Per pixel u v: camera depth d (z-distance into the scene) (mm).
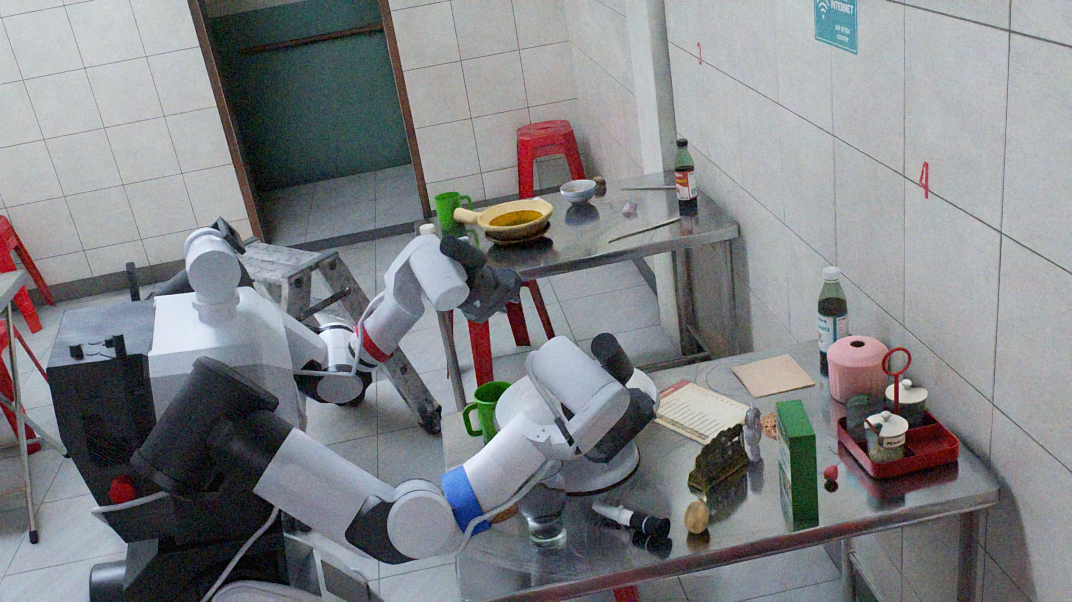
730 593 2552
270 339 1329
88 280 5279
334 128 6524
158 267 5307
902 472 1668
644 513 1691
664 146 3350
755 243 2726
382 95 6485
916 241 1785
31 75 4832
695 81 2989
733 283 2906
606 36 4179
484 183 5387
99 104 4934
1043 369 1463
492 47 5107
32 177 5025
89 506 3399
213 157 5121
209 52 4914
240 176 5180
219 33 6185
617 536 1647
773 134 2411
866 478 1684
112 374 1246
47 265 5215
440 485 3199
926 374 1851
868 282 2030
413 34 5024
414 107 5171
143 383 1262
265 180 6593
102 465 1383
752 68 2464
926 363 1842
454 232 3103
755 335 2902
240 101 6368
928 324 1803
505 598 1560
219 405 1136
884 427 1656
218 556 1421
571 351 1245
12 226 5109
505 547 1665
